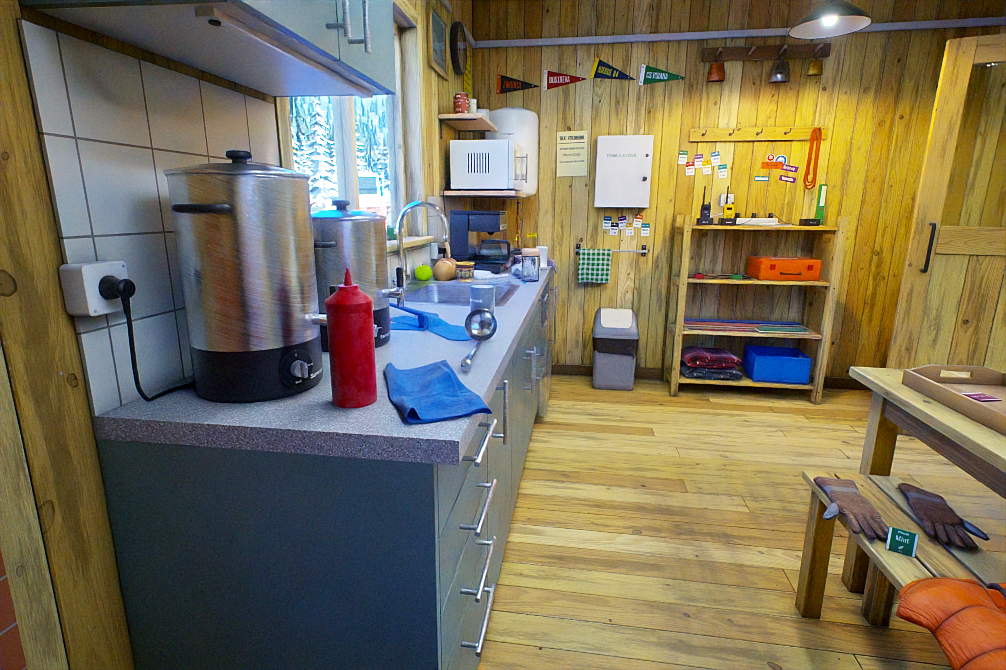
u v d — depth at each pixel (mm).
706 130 3456
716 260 3730
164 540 923
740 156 3561
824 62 3373
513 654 1534
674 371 3576
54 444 829
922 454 2803
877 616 1648
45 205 801
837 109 3419
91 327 871
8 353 759
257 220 887
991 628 939
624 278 3851
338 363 905
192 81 1071
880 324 3671
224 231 873
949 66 2627
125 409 915
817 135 3414
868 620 1664
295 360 972
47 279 808
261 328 923
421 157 2585
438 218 2919
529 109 3687
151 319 990
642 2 3444
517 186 3111
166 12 775
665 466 2645
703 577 1857
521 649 1552
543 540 2053
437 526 852
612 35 3511
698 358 3586
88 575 898
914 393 1494
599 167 3562
